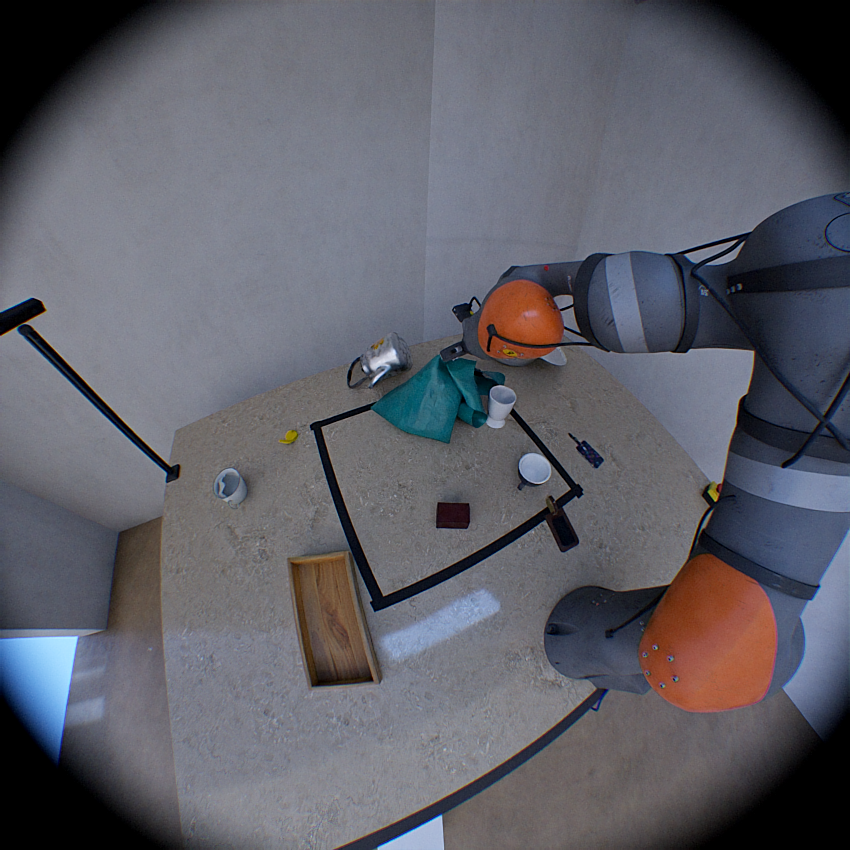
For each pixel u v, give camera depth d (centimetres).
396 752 25.4
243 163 42.7
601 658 27.4
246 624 39.7
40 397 37.7
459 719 30.8
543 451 77.1
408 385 76.1
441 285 115.8
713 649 10.3
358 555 55.7
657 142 55.1
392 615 46.9
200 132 30.0
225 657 32.9
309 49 26.2
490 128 62.6
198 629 35.3
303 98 36.1
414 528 61.1
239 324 81.3
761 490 11.9
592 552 55.9
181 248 49.4
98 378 52.1
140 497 95.5
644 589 31.4
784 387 9.6
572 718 28.6
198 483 62.0
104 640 53.7
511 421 84.5
